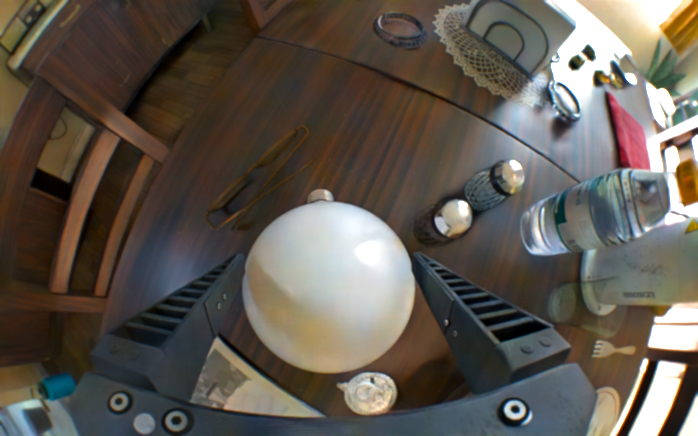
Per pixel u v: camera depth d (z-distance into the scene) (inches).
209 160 10.91
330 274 5.22
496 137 11.44
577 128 11.92
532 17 9.19
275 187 9.70
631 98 13.45
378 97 11.71
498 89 12.07
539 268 10.08
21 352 17.70
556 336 2.58
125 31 28.68
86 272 37.29
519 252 10.24
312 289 5.12
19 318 19.15
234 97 11.66
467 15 12.16
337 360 5.33
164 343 2.53
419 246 10.26
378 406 8.29
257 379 8.68
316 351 5.17
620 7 30.78
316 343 5.10
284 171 10.83
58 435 22.85
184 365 2.80
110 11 22.89
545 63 10.88
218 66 47.57
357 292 5.21
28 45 10.82
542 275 10.00
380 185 10.77
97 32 23.09
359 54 12.32
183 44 49.73
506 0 9.38
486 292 4.06
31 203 22.40
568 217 7.21
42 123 7.24
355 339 5.19
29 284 8.03
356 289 5.22
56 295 10.02
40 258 26.09
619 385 8.18
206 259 9.97
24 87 18.96
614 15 35.20
